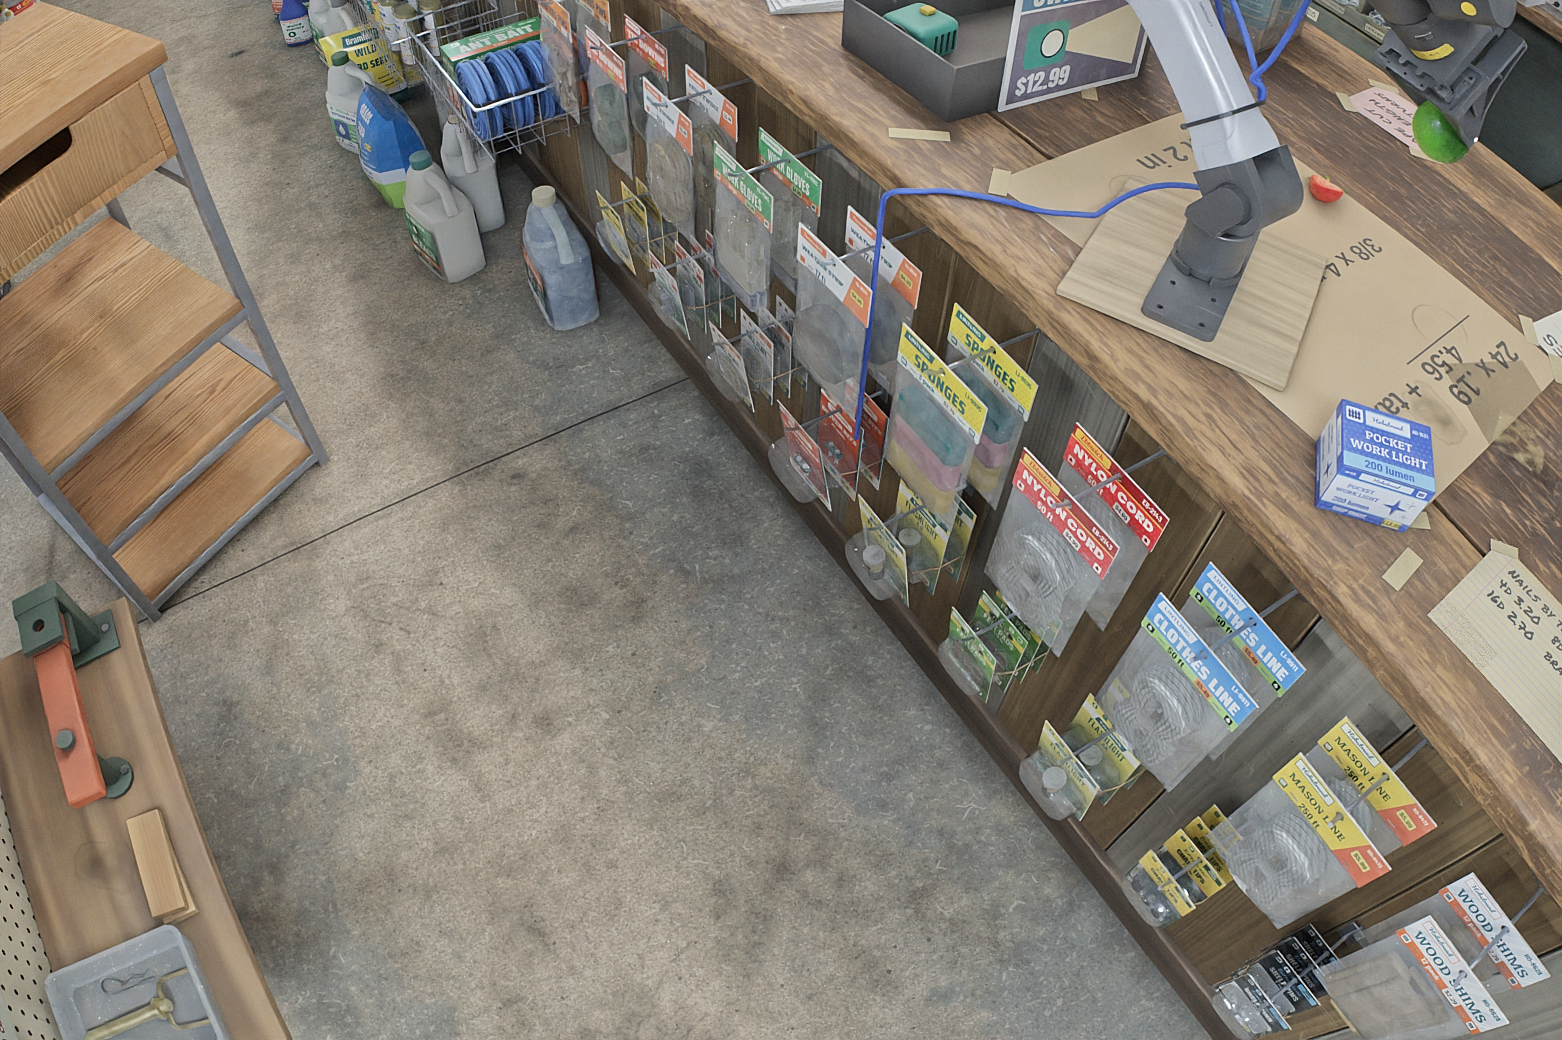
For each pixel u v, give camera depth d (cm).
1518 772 68.4
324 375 215.4
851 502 175.7
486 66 176.6
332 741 169.1
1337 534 80.9
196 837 109.0
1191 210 89.0
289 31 293.5
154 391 155.9
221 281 233.5
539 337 221.3
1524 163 213.3
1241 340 91.6
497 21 219.1
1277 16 125.4
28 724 115.4
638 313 224.4
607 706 174.5
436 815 162.6
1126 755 119.7
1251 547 95.6
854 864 159.9
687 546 192.4
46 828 107.7
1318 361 91.9
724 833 162.5
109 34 125.2
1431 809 85.6
